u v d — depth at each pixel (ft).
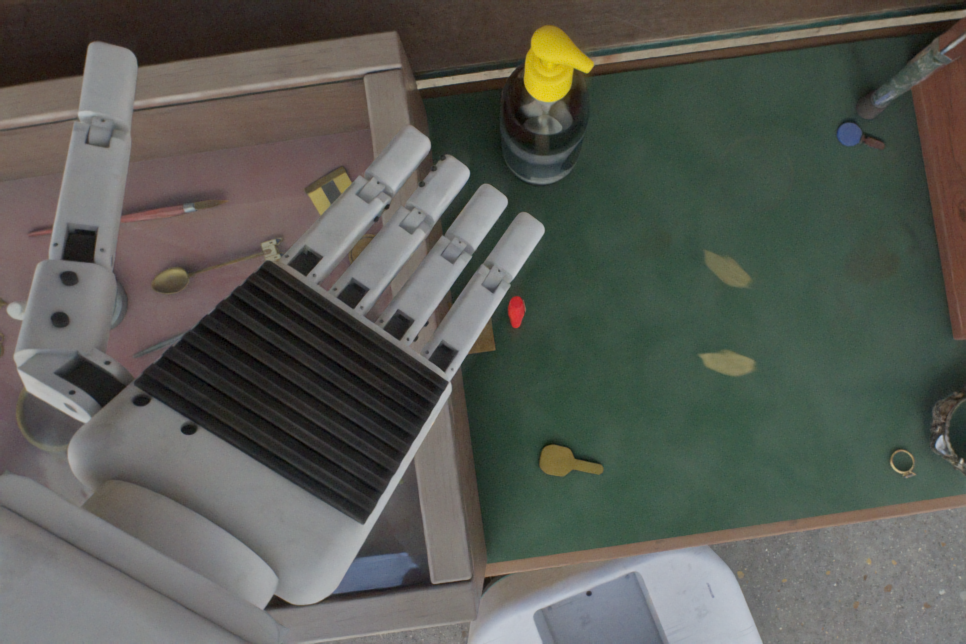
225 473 0.490
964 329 1.477
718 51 1.559
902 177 1.540
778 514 1.508
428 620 1.131
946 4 1.514
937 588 4.408
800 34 2.269
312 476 0.515
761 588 4.410
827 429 1.516
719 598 3.185
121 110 0.617
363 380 0.588
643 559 3.198
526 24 1.506
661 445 1.515
